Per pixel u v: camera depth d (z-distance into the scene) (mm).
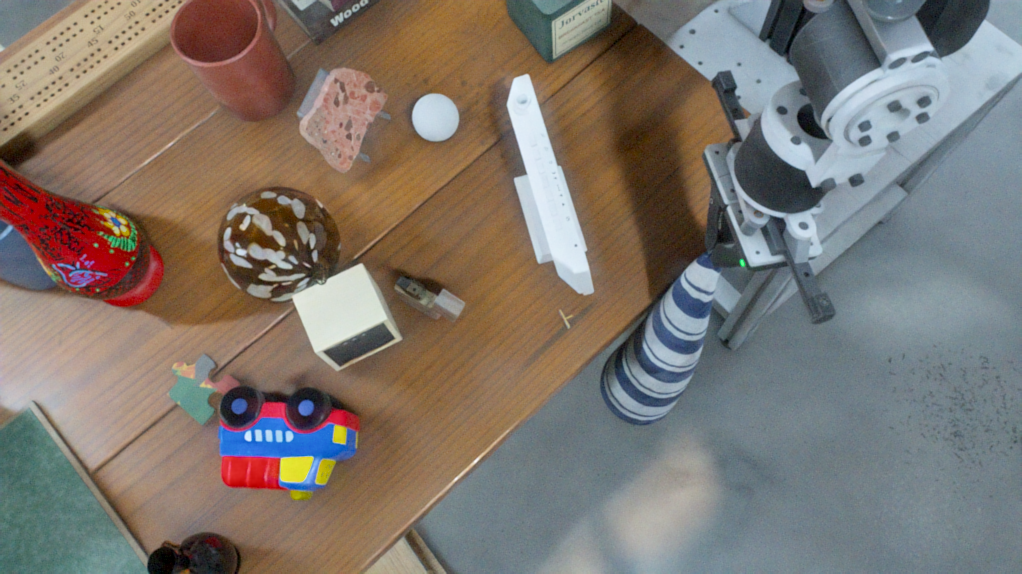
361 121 750
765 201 465
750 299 1198
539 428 1403
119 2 823
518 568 1330
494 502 1368
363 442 673
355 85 743
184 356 711
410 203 744
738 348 1424
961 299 1424
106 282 665
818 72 385
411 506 652
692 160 737
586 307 697
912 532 1305
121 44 805
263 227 639
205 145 781
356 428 660
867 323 1422
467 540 1351
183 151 781
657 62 774
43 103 787
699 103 756
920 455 1343
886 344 1408
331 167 763
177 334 718
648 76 770
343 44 809
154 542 659
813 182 427
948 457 1338
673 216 720
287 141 776
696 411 1393
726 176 510
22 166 788
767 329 1432
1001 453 1335
